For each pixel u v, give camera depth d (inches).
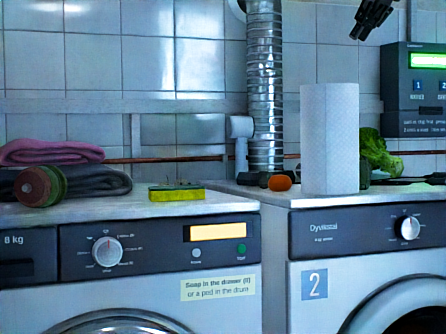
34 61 64.86
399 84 76.33
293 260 48.93
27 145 50.49
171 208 44.95
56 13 65.49
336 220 49.84
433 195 53.30
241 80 73.30
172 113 69.42
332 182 50.88
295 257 48.63
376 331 49.53
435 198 53.40
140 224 44.08
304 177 52.40
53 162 50.95
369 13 61.06
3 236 40.81
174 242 45.03
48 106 64.15
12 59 64.07
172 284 45.25
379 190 54.45
